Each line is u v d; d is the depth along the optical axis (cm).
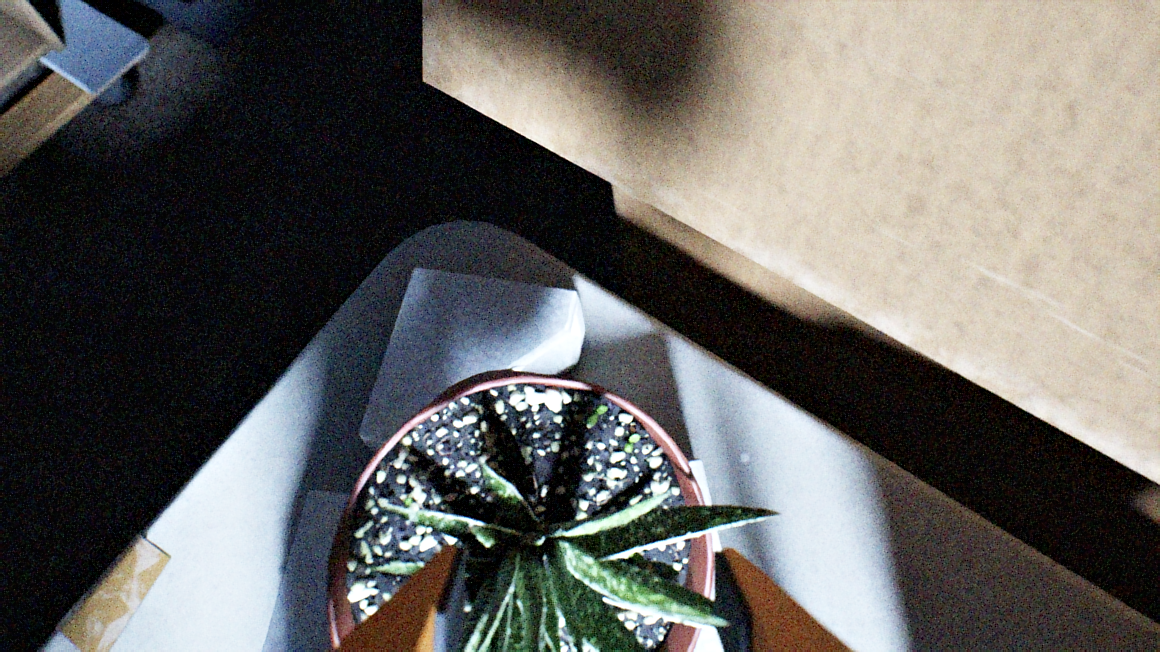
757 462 42.5
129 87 155.8
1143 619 37.6
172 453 121.3
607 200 138.7
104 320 134.2
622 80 28.1
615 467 25.6
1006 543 39.6
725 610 17.8
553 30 28.8
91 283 138.2
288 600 36.5
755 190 27.0
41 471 121.6
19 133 142.1
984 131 22.0
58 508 118.3
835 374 54.4
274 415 46.0
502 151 145.8
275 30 166.9
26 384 129.3
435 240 51.1
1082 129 20.6
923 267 24.8
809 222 26.4
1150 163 20.0
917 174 23.6
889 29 22.2
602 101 29.0
